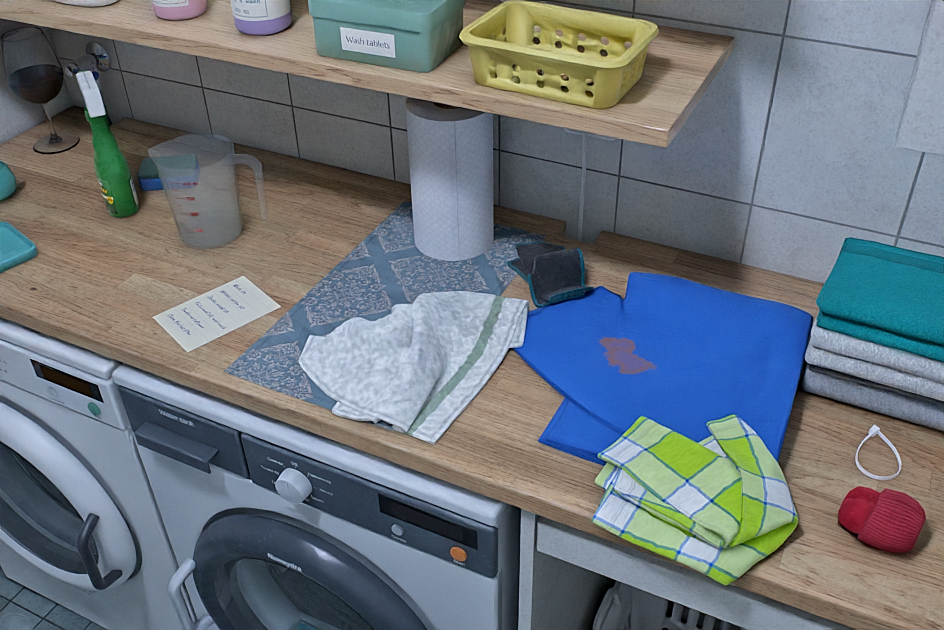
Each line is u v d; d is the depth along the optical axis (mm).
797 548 961
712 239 1379
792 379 1089
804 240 1311
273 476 1233
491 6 1295
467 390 1158
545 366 1185
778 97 1212
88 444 1442
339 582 1237
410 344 1171
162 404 1263
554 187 1454
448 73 1111
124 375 1275
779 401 1064
